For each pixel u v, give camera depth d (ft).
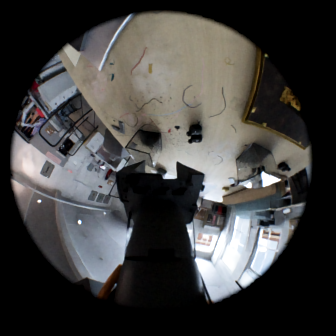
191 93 0.319
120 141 1.124
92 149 6.979
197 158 0.796
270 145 0.249
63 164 8.340
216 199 2.128
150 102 0.454
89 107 4.179
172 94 0.363
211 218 12.303
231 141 0.445
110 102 0.522
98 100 0.516
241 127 0.324
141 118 0.609
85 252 2.884
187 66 0.202
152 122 0.612
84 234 5.083
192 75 0.234
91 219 9.223
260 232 2.550
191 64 0.187
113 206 19.527
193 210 0.348
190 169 0.377
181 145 0.728
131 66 0.246
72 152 9.836
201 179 0.320
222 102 0.281
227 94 0.233
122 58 0.196
